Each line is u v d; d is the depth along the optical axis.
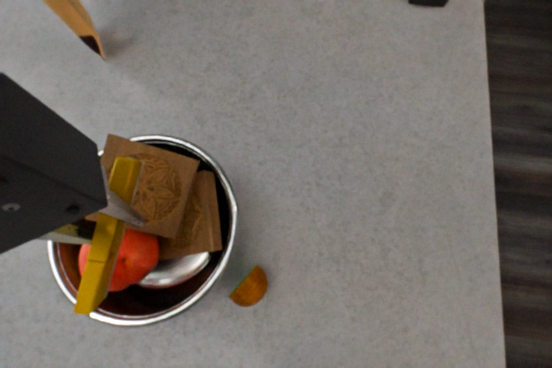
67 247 0.295
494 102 1.299
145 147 0.265
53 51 0.424
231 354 0.316
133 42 0.428
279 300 0.331
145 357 0.316
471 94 0.401
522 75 1.336
